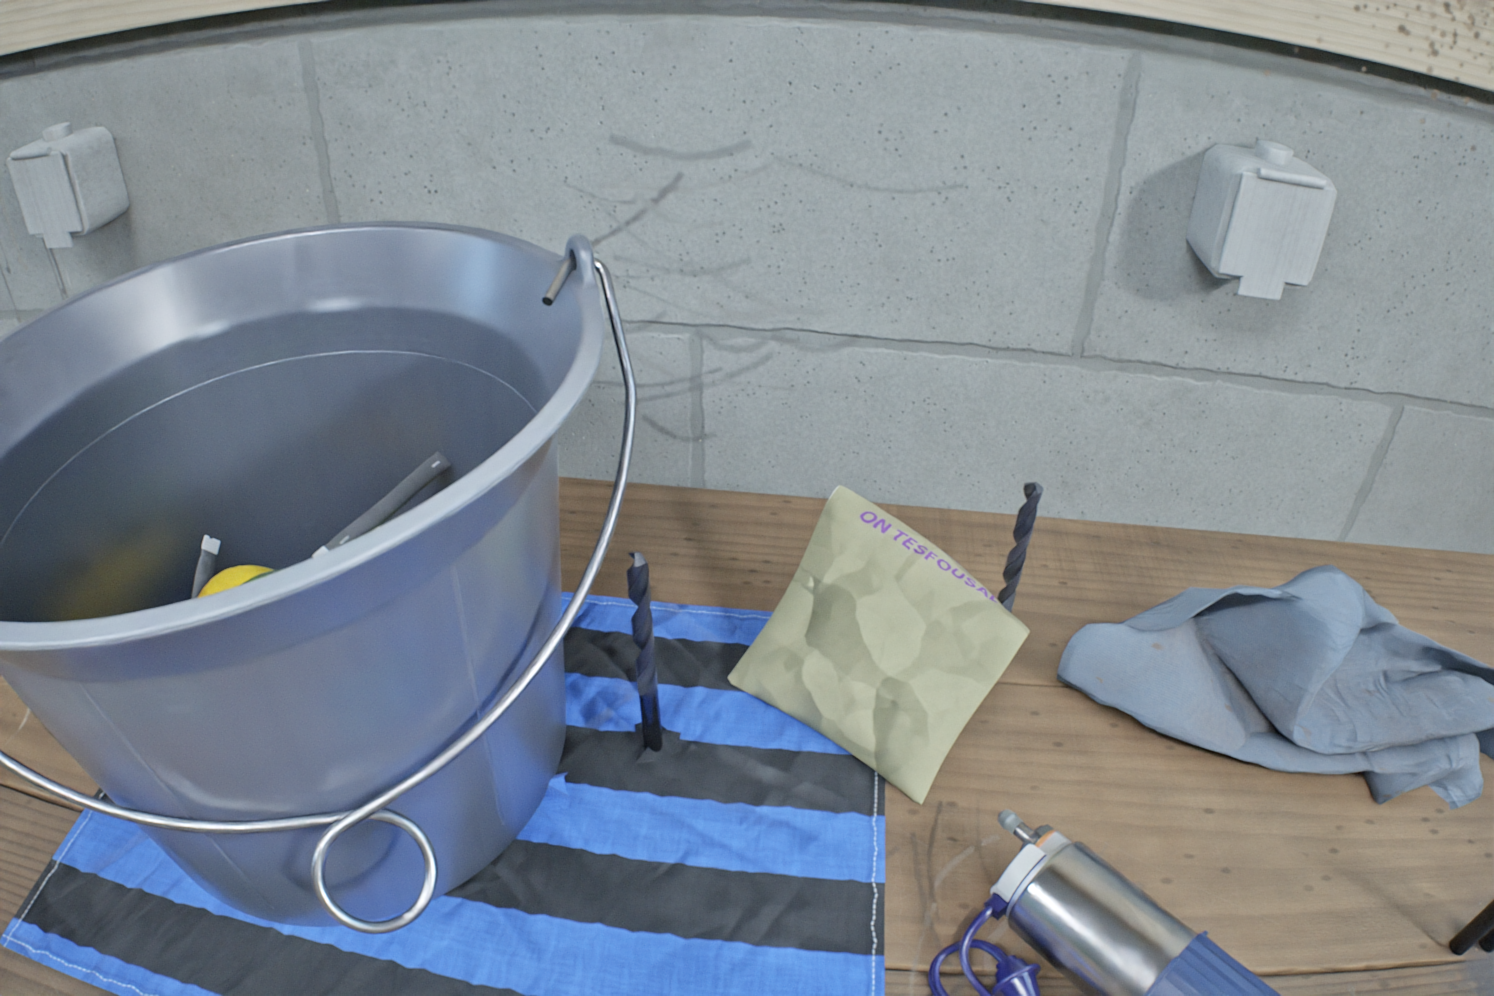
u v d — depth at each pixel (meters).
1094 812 0.426
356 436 0.488
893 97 0.478
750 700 0.486
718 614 0.541
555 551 0.378
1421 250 0.476
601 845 0.409
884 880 0.396
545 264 0.392
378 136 0.522
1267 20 0.400
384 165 0.533
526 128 0.511
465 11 0.471
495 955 0.360
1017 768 0.450
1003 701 0.487
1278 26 0.400
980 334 0.558
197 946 0.347
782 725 0.472
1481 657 0.502
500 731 0.356
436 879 0.308
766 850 0.409
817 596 0.479
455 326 0.440
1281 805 0.422
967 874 0.400
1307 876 0.386
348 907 0.352
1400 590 0.559
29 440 0.350
